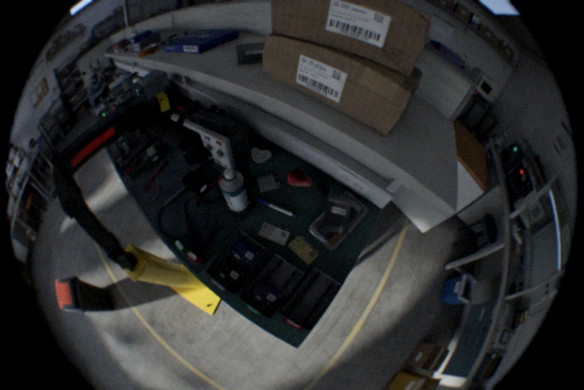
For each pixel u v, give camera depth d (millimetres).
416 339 934
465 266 1265
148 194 592
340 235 561
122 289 917
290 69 259
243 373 787
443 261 1301
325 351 931
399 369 790
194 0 2593
